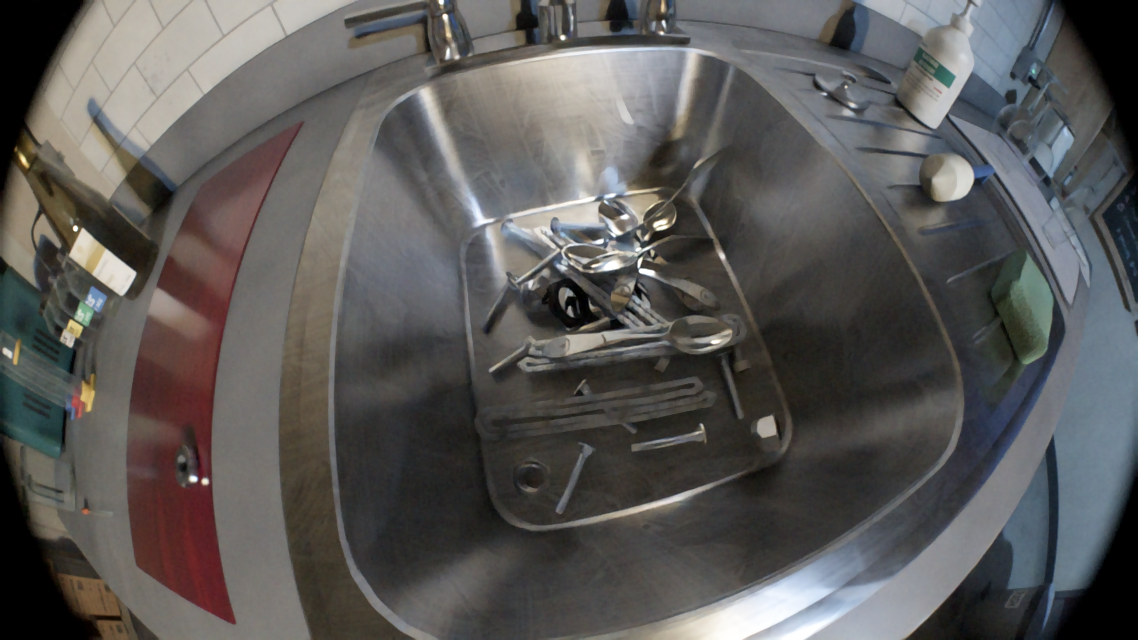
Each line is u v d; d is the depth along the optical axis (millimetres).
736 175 313
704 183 377
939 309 131
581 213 410
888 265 164
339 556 99
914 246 151
